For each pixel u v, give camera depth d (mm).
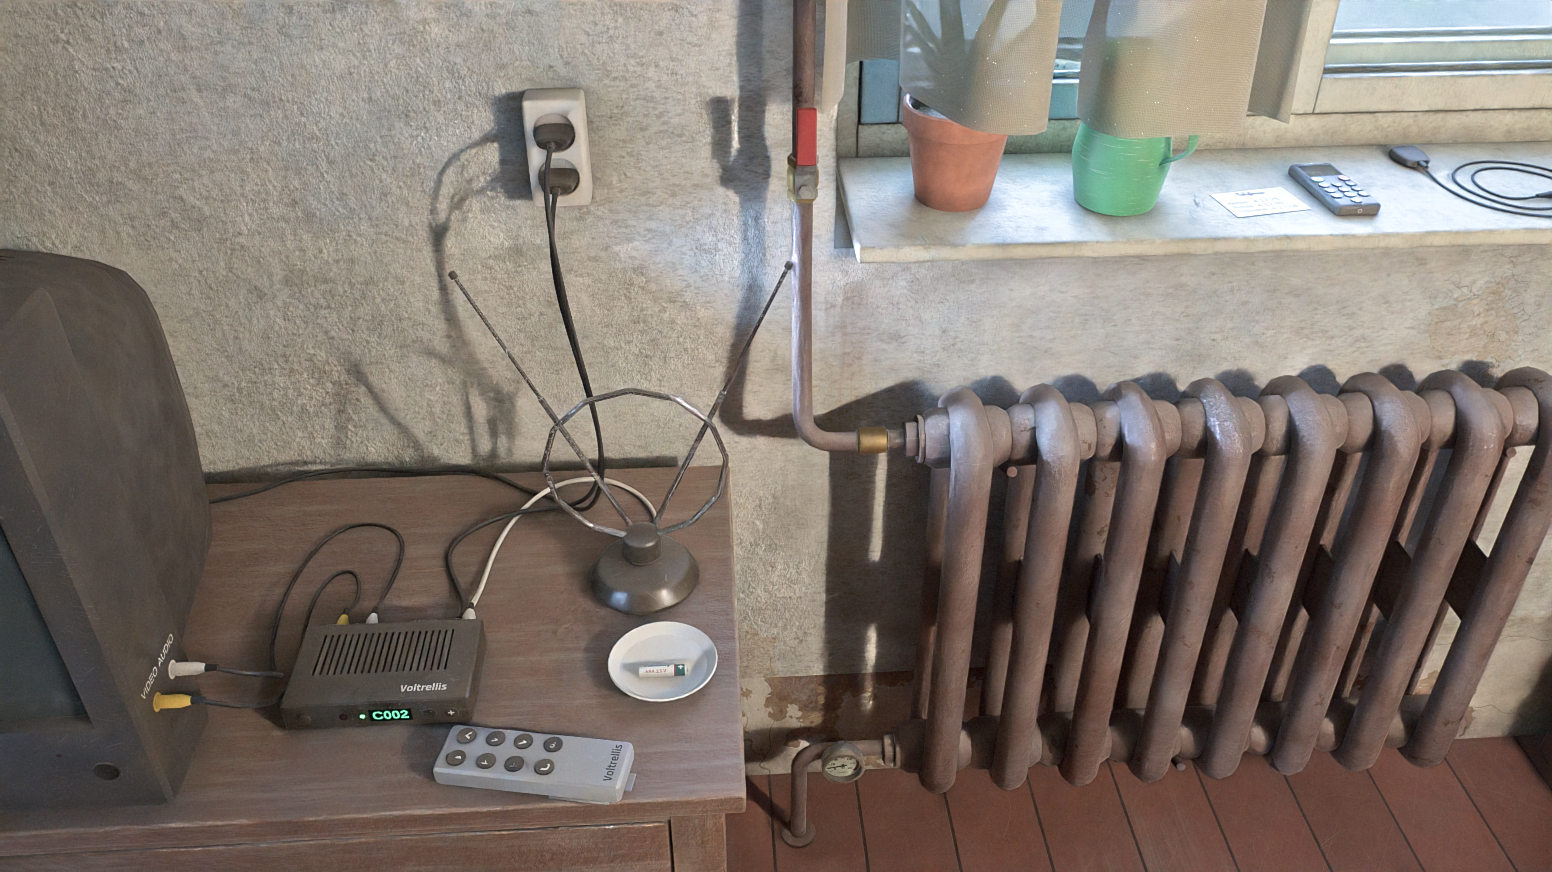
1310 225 1345
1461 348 1473
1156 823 1751
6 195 1248
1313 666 1523
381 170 1260
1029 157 1497
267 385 1393
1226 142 1519
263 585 1240
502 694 1122
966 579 1391
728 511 1337
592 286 1351
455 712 1078
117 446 958
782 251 1342
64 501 853
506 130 1246
